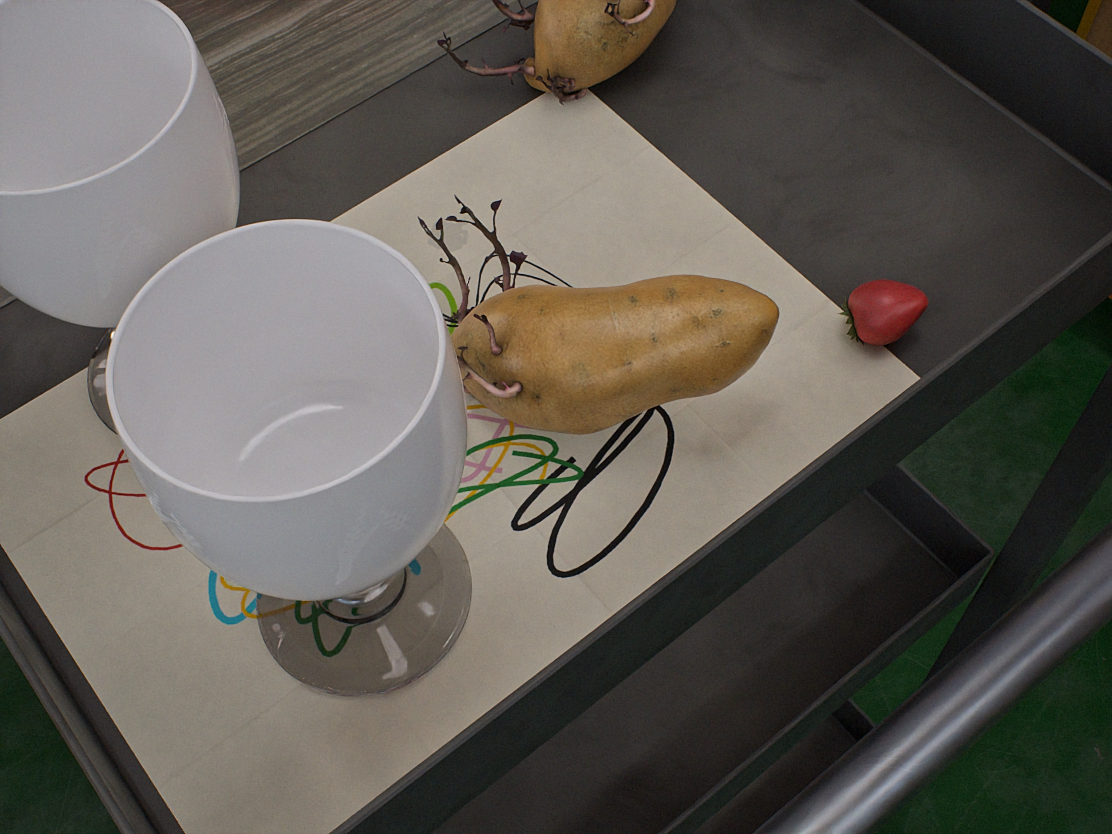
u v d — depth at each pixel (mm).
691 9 591
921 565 811
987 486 1357
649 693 774
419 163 548
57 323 510
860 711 1056
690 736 760
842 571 811
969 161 540
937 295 505
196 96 373
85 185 354
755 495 462
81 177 445
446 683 429
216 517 309
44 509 467
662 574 447
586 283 512
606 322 432
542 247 522
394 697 427
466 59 579
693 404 482
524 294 451
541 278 514
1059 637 395
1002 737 1220
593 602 442
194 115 372
